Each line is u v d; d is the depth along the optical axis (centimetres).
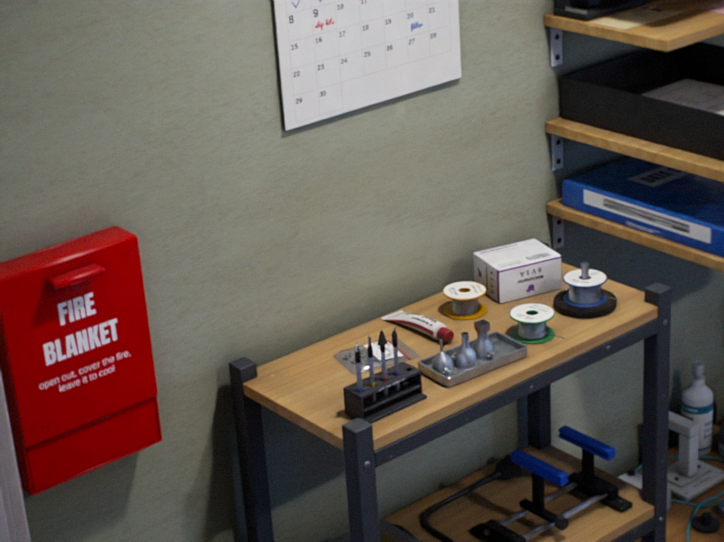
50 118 159.7
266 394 178.4
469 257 206.2
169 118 169.1
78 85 160.7
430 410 172.4
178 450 183.1
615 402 236.1
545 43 204.0
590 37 209.4
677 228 196.0
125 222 169.2
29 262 160.1
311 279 189.1
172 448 182.5
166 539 185.8
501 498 209.7
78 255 161.2
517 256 199.0
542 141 209.0
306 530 200.8
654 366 197.3
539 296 198.7
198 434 184.4
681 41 188.8
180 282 176.4
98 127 163.7
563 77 206.1
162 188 171.1
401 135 192.0
